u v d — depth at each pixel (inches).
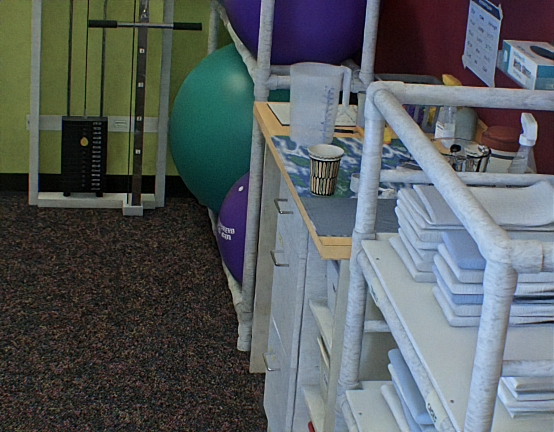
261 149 159.25
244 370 163.51
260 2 157.54
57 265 190.97
